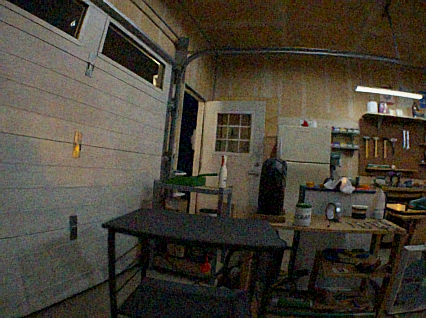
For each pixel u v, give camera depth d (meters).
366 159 3.190
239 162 3.571
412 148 2.895
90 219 1.542
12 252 0.922
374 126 3.171
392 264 0.916
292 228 1.118
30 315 0.943
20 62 0.935
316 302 1.198
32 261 1.042
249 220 1.059
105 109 1.638
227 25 3.151
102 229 1.661
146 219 0.915
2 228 0.883
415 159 2.861
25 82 0.988
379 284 1.522
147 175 2.249
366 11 2.105
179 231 0.796
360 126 3.257
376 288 1.508
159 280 1.086
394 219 1.744
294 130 2.947
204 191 1.949
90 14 1.338
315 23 2.700
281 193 1.209
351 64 3.365
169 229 0.808
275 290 1.417
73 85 1.326
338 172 3.356
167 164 2.593
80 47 1.324
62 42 1.177
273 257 0.694
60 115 1.258
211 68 3.962
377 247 1.227
